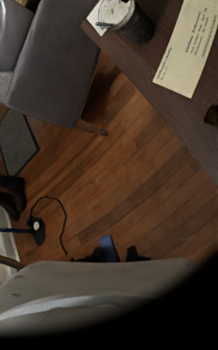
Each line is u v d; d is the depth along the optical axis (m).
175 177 0.959
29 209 1.693
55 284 0.072
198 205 0.775
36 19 1.257
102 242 0.164
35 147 1.986
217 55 0.380
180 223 0.797
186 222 0.775
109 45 0.660
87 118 1.675
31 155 1.982
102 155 1.422
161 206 0.936
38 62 1.235
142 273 0.072
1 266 1.383
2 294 0.064
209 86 0.374
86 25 0.780
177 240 0.753
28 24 1.893
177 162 0.992
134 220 1.012
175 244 0.747
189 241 0.699
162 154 1.089
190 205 0.810
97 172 1.388
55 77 1.271
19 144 2.187
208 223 0.678
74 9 1.340
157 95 0.473
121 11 0.524
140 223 0.974
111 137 1.431
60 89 1.282
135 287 0.057
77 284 0.070
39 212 1.598
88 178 1.420
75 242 1.218
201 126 0.357
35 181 1.801
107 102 1.587
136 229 0.970
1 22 1.804
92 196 1.322
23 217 1.697
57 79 1.276
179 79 0.439
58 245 1.299
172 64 0.467
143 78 0.523
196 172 0.877
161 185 1.002
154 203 0.977
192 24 0.454
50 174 1.710
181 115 0.404
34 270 0.095
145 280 0.062
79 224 1.278
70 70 1.312
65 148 1.716
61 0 1.308
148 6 0.588
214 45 0.393
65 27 1.308
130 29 0.513
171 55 0.478
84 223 1.254
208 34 0.411
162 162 1.066
